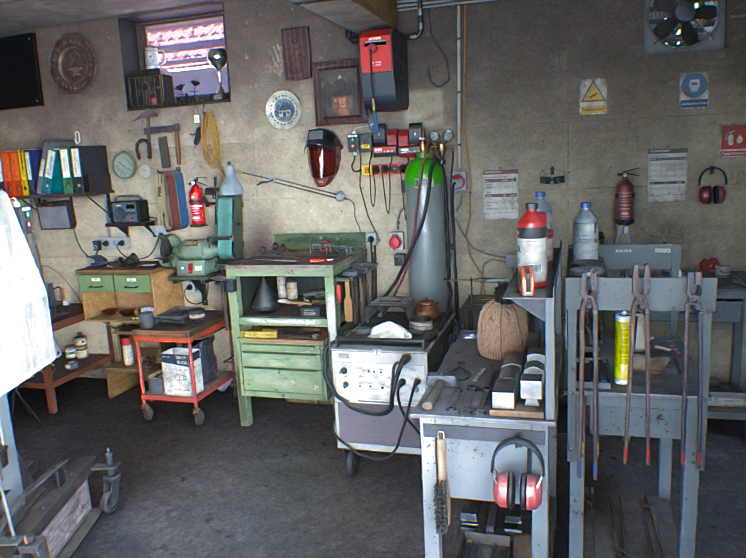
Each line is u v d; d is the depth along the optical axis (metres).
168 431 4.062
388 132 4.090
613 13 3.645
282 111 4.312
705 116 3.609
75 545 2.841
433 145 3.903
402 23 3.991
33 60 4.770
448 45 3.937
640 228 3.819
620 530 2.403
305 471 3.451
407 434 3.181
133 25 4.696
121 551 2.800
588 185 3.858
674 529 2.385
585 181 3.858
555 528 2.733
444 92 3.997
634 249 2.527
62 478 2.866
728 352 3.804
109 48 4.602
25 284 2.525
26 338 2.509
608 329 3.979
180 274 4.411
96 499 3.258
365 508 3.055
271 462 3.574
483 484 1.955
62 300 4.735
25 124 4.932
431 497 1.957
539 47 3.792
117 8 4.323
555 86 3.807
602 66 3.714
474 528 2.457
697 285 1.816
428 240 3.913
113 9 4.342
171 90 4.661
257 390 3.939
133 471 3.545
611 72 3.706
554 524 2.557
